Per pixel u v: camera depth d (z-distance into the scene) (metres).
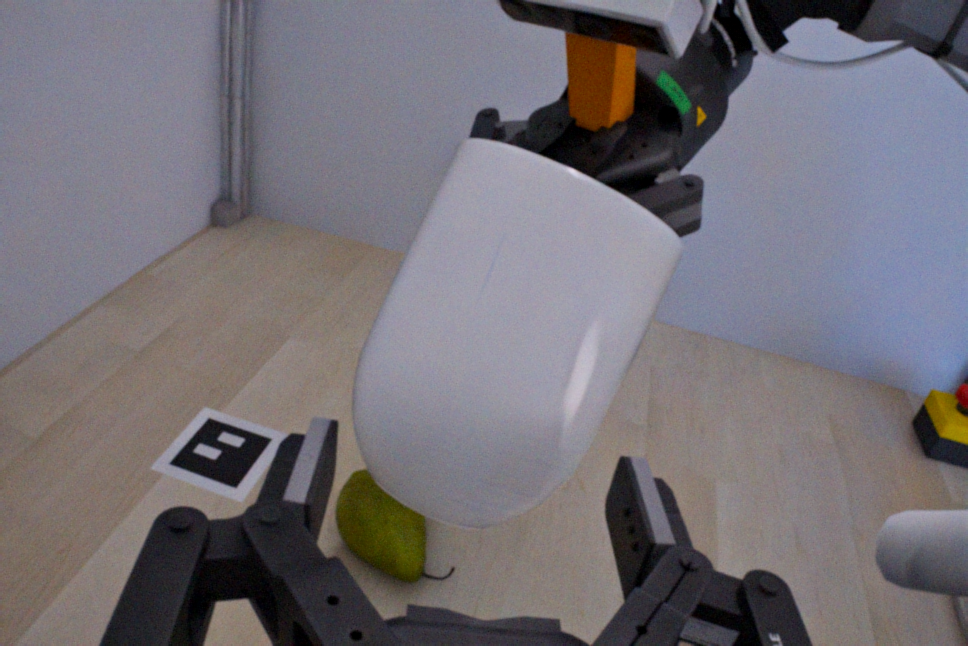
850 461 0.678
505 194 0.186
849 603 0.514
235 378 0.640
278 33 0.804
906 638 0.487
